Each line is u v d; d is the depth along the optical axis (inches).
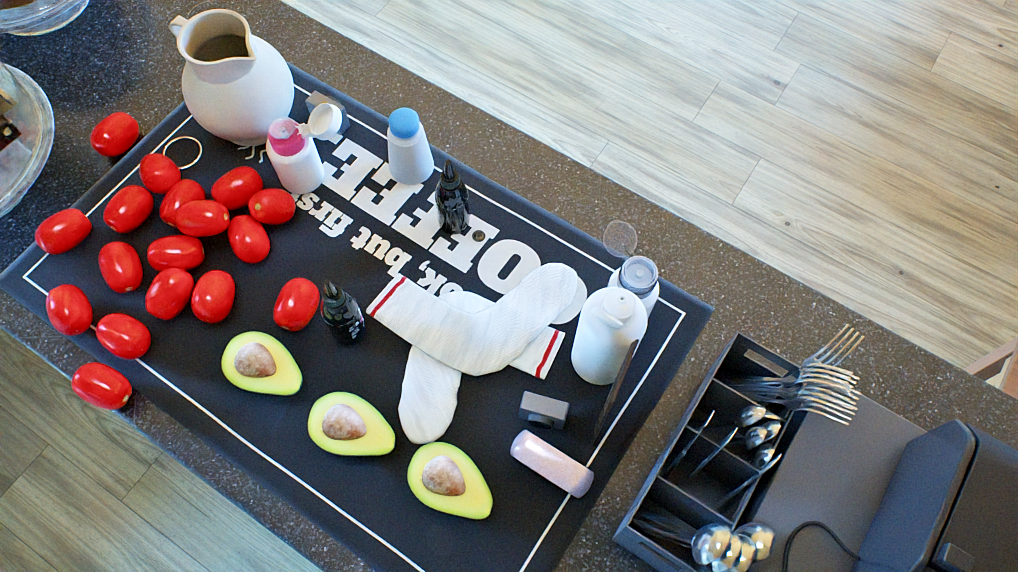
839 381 30.55
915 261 80.04
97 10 47.33
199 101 38.99
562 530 34.25
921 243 80.93
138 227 40.74
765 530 29.35
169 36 46.45
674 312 38.68
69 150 42.98
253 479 35.20
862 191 83.63
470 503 33.65
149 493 70.16
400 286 38.92
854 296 78.37
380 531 34.23
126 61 45.64
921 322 77.16
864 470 31.37
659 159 85.41
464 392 36.93
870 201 83.10
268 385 35.92
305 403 36.71
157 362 37.59
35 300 38.98
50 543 68.34
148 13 47.22
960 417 36.51
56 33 46.56
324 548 34.05
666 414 36.59
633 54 91.70
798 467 31.43
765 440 31.27
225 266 39.77
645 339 38.07
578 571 33.64
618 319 31.34
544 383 37.12
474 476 34.15
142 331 36.74
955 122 87.48
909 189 83.73
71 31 46.62
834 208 82.74
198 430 36.17
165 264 38.08
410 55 91.67
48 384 74.53
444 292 39.14
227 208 40.26
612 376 35.88
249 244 38.20
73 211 39.31
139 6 47.46
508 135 43.37
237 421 36.35
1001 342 76.25
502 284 39.34
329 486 35.04
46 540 68.44
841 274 79.42
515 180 42.12
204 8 47.39
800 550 30.07
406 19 94.04
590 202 41.52
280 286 39.28
